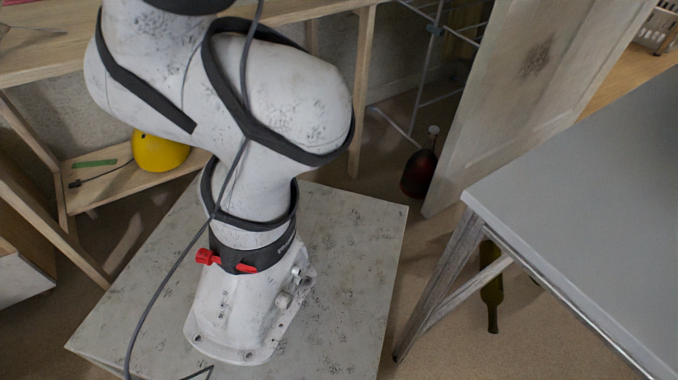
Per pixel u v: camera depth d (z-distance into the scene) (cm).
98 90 30.2
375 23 151.8
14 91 96.7
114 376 94.8
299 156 27.9
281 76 26.4
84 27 70.5
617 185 47.0
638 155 51.3
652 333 33.8
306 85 26.4
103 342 48.6
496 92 97.0
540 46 94.9
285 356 48.4
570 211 43.6
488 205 43.6
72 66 62.7
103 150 116.0
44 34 67.9
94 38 29.1
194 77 27.1
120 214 130.3
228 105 26.1
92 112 111.6
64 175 107.9
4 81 58.8
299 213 64.9
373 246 60.9
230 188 34.2
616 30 117.1
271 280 46.4
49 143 110.5
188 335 48.9
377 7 146.8
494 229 44.7
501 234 42.7
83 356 49.8
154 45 25.4
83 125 112.6
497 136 120.1
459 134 101.9
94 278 102.7
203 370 43.9
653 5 119.3
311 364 47.8
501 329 107.9
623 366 102.2
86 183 106.2
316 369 47.5
